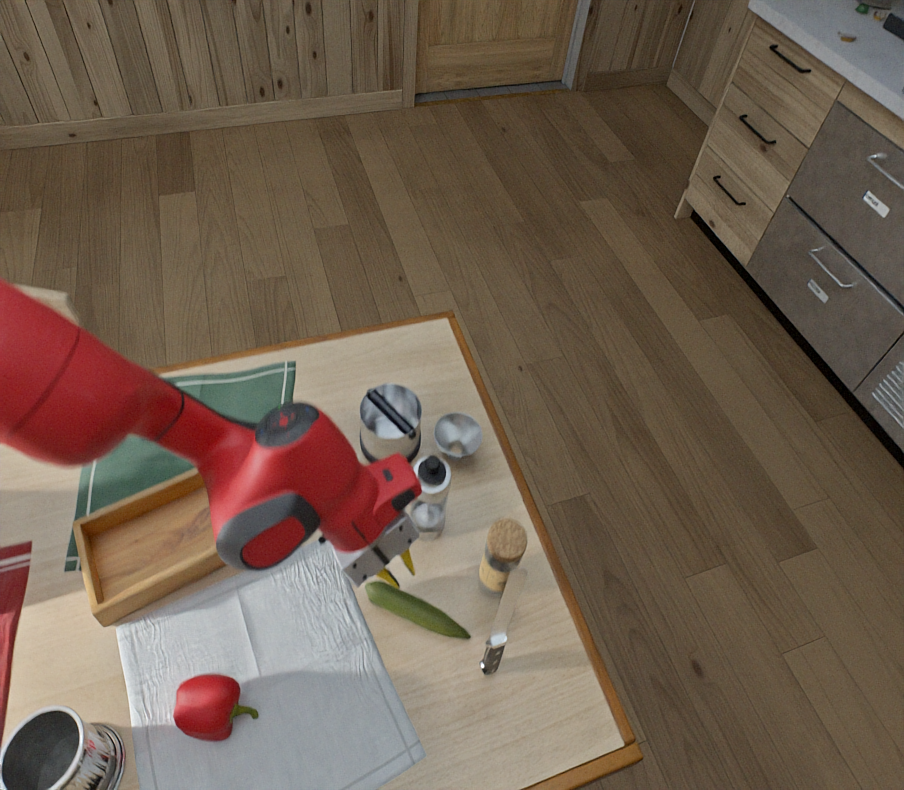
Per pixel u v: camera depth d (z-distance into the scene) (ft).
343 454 2.207
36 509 3.286
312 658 2.939
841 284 6.918
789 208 7.548
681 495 6.574
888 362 6.678
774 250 7.880
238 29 9.259
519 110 11.294
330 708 2.814
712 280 8.777
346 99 10.536
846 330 7.094
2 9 8.201
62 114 9.298
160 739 2.688
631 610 5.771
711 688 5.400
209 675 2.676
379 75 10.450
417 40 10.650
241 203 9.021
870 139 6.441
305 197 9.220
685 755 5.064
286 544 2.169
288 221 8.849
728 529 6.368
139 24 8.814
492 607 3.156
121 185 9.069
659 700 5.307
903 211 6.247
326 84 10.319
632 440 6.964
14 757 2.349
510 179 9.914
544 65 11.756
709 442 7.029
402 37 10.127
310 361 4.051
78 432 1.685
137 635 2.940
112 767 2.558
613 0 10.849
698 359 7.810
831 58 6.560
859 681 5.536
